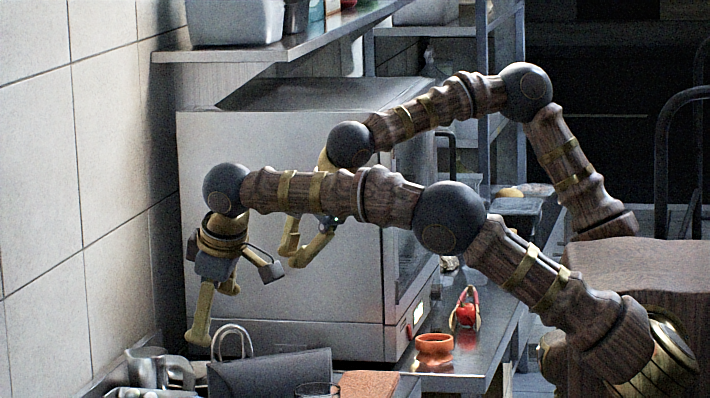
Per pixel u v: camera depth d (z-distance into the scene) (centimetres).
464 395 285.6
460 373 285.4
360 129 237.0
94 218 263.2
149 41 287.5
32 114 238.6
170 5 297.9
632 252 228.2
